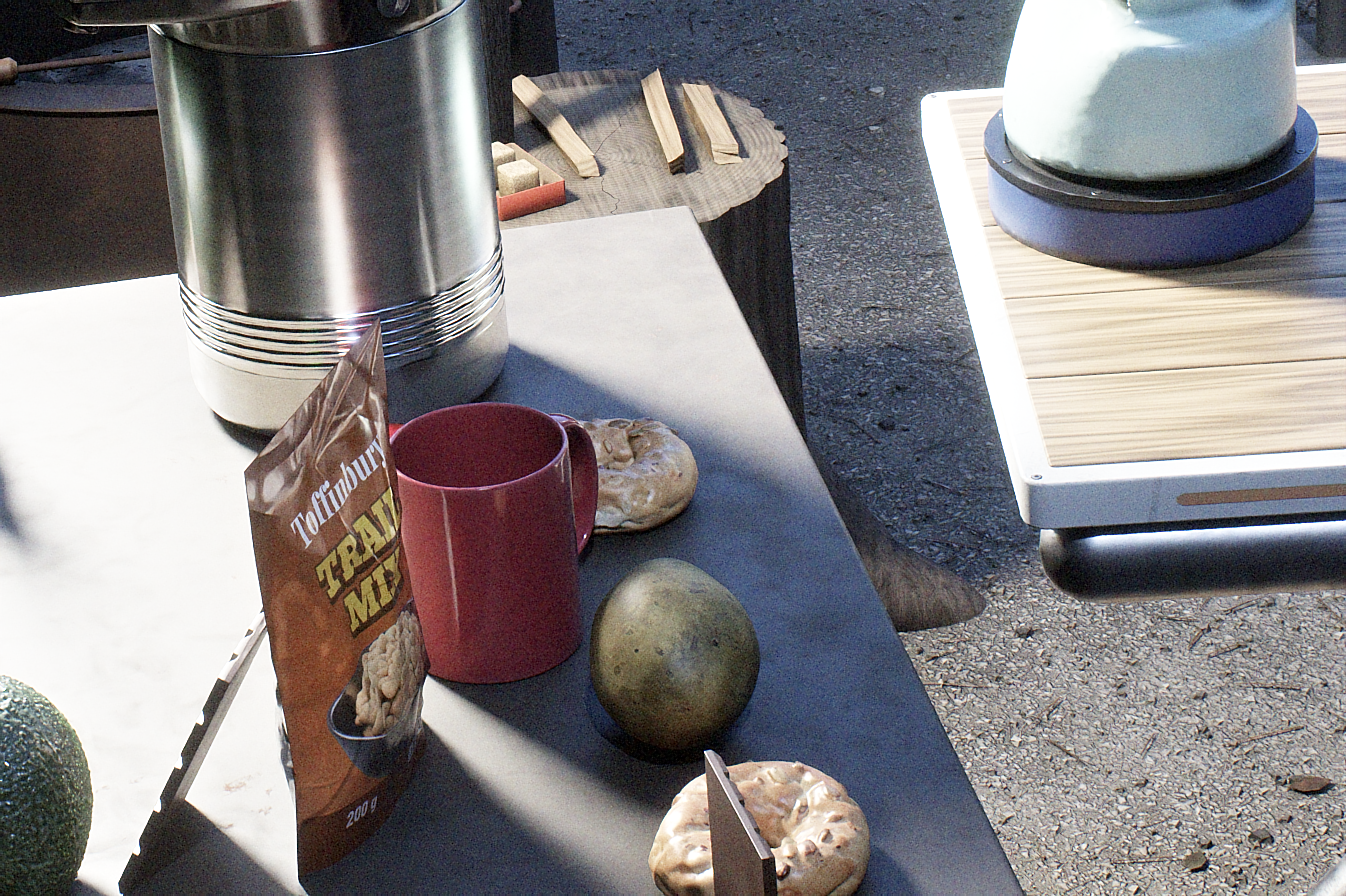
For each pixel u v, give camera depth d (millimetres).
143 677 1578
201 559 1672
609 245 1954
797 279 4054
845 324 3936
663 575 1478
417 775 1484
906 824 1418
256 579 1649
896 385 3781
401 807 1463
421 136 1711
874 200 4235
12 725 1410
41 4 4246
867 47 4683
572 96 3405
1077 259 1825
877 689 1512
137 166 3595
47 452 1788
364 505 1432
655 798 1452
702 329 1847
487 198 1767
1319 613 3289
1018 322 1770
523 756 1490
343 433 1436
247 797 1481
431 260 1733
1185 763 3084
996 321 1777
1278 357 1709
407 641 1448
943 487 3575
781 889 1353
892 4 4822
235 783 1492
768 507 1667
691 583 1474
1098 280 1805
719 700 1447
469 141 1740
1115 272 1812
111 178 3604
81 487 1750
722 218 3130
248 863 1437
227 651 1592
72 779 1413
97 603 1643
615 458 1695
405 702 1444
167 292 1952
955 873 1385
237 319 1746
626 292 1897
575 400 1786
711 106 3302
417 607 1548
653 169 3226
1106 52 1788
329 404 1422
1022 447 1654
